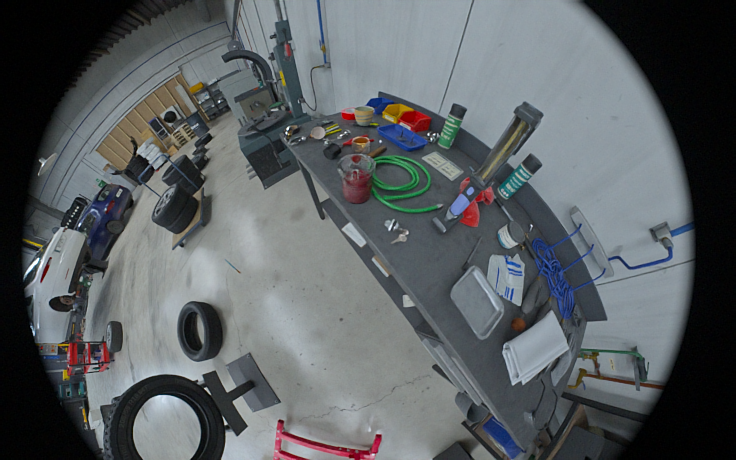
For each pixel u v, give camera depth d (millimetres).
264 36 810
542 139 238
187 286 1178
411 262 361
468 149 523
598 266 184
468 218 395
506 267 340
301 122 1244
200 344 949
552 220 326
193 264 1283
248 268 1276
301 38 614
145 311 972
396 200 428
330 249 1340
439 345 491
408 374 943
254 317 1110
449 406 783
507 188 408
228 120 3262
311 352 1023
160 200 1004
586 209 193
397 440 680
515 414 166
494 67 199
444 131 482
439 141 540
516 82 184
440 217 376
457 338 288
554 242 345
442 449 581
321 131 549
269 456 537
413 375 937
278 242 1371
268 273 1260
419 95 534
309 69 934
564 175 229
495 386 221
